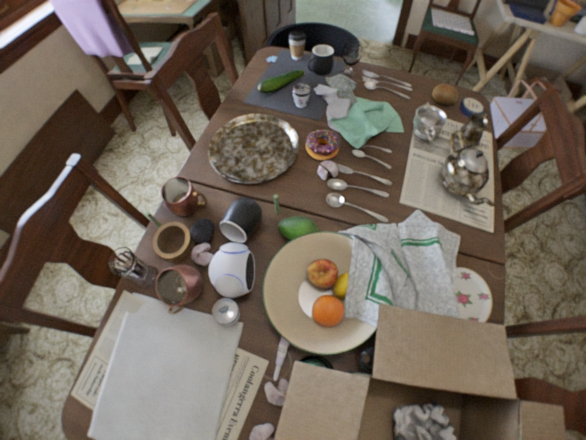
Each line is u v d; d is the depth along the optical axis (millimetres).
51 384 1165
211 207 796
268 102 993
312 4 2903
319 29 1879
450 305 608
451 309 602
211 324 642
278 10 2138
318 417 416
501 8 1571
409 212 785
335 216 781
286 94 1013
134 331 625
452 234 747
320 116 958
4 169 1303
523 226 1586
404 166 861
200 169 859
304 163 866
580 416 425
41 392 1143
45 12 1246
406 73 1089
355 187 808
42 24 1248
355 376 430
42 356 1227
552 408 404
